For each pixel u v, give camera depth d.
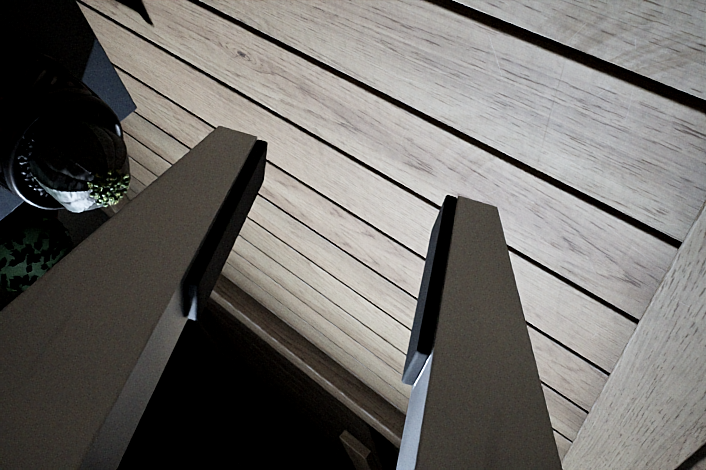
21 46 0.536
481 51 0.368
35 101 0.484
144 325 0.083
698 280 0.314
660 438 0.461
